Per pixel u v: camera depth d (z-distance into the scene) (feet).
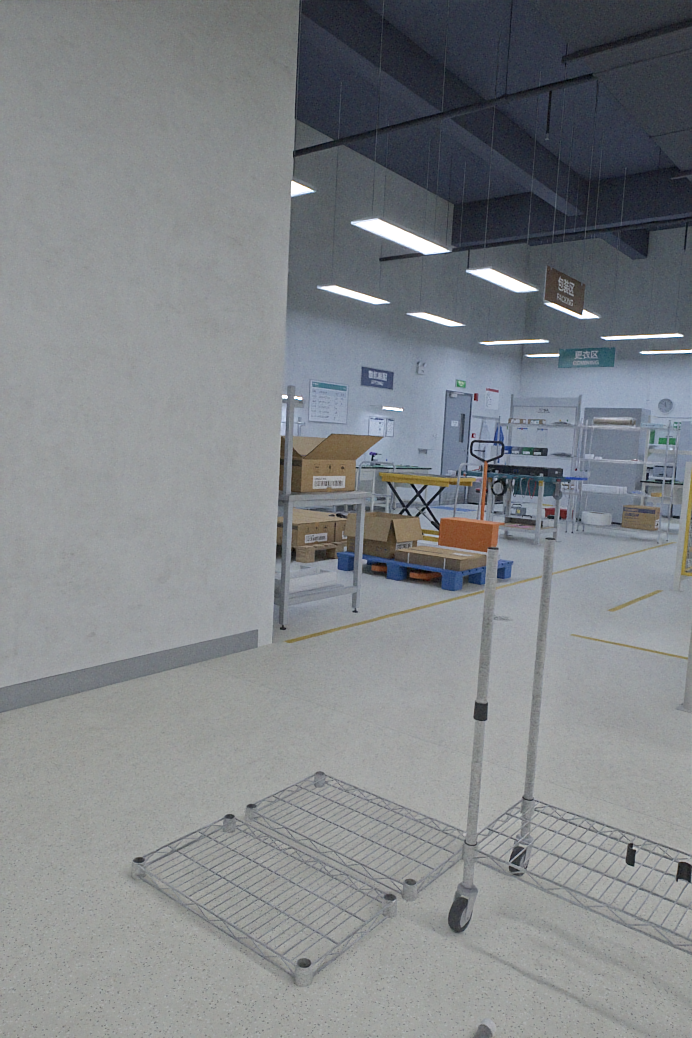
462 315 46.470
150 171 10.631
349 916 5.743
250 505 12.875
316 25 22.877
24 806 7.383
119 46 10.053
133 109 10.317
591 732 10.127
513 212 42.073
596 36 14.857
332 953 5.379
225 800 7.717
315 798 7.861
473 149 31.781
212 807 7.559
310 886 6.313
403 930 5.806
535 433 41.346
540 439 41.183
